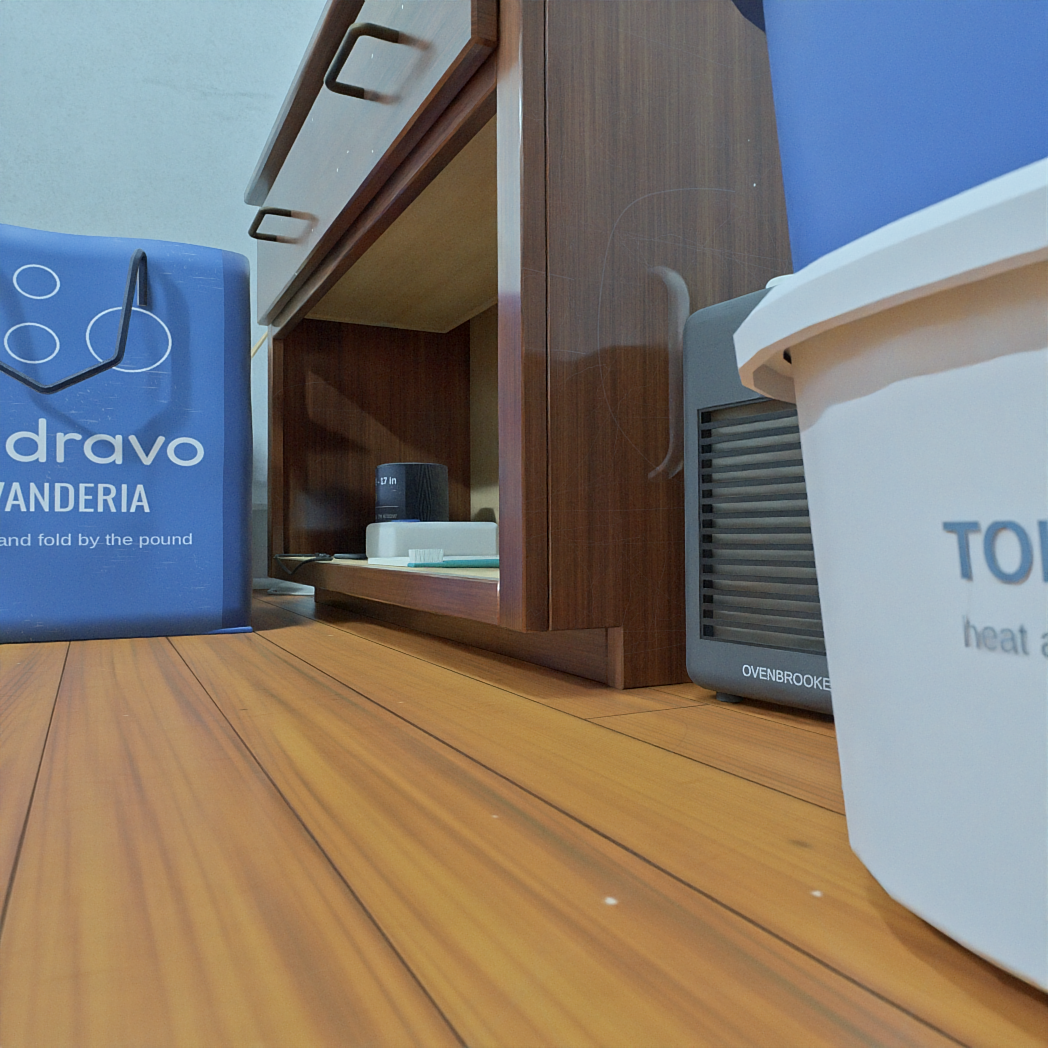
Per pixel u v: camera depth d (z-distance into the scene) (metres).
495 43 0.546
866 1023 0.172
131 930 0.214
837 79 0.228
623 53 0.556
